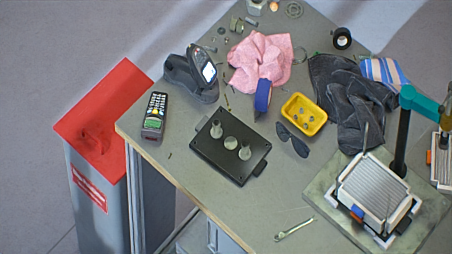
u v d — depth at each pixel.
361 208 3.666
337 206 3.736
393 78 4.059
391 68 4.087
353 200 3.683
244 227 3.716
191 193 3.789
